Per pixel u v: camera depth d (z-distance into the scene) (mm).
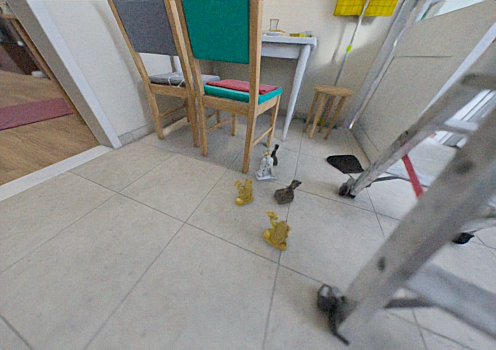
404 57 1114
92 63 892
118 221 675
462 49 693
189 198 802
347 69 1480
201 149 1097
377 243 665
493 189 225
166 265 551
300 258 597
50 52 773
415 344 432
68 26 771
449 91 396
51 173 889
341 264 588
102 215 694
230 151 1199
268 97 838
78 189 806
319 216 759
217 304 475
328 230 701
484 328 261
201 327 434
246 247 618
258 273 548
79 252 568
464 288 305
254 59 607
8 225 633
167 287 501
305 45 946
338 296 410
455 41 738
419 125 463
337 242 658
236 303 479
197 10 598
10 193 760
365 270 396
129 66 1075
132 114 1184
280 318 458
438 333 452
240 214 742
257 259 585
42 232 618
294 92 1124
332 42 1409
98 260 551
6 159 965
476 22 663
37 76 2873
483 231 746
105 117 1013
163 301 473
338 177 1017
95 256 560
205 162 1064
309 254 611
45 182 831
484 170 228
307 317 463
